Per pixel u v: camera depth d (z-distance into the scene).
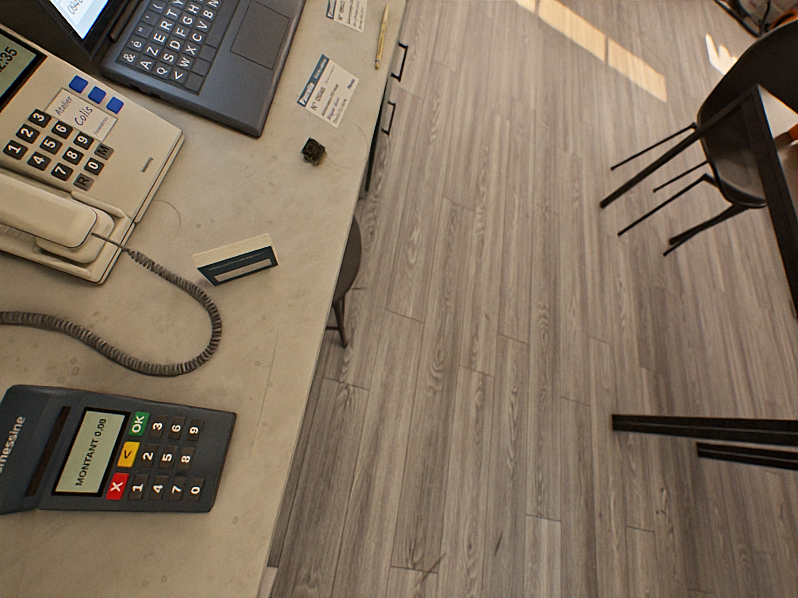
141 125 0.362
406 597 0.974
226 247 0.329
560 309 1.500
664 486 1.431
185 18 0.422
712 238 2.132
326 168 0.454
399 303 1.226
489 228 1.483
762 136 1.091
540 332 1.423
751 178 1.498
